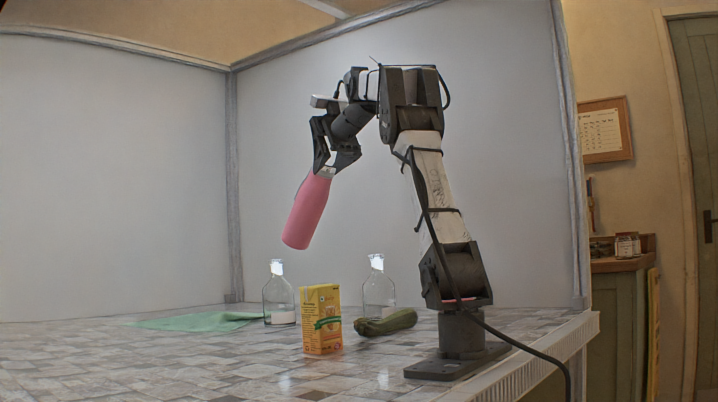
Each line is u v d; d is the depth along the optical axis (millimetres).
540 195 1201
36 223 1221
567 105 1141
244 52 2921
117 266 1428
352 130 1153
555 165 1181
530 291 1210
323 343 818
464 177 1314
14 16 1732
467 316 674
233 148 1797
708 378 2172
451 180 1335
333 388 610
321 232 1576
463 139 1317
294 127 1648
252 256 1749
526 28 1220
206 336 1028
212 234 1726
